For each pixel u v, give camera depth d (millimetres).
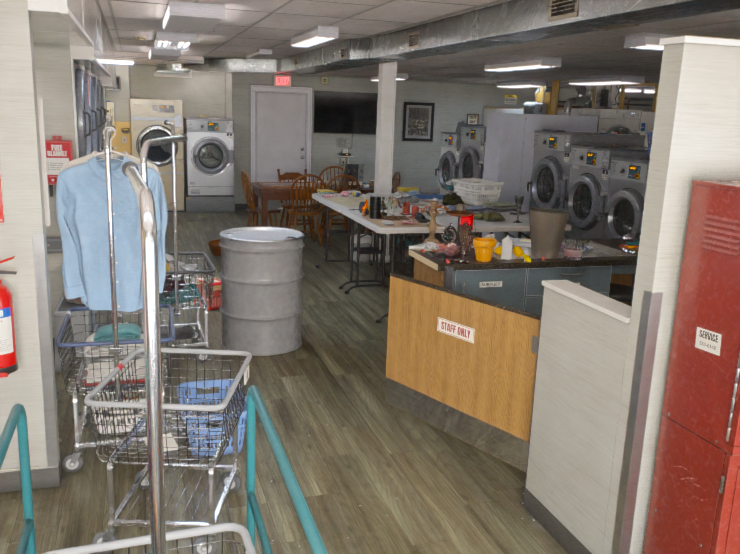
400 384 4169
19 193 3178
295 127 12996
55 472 3496
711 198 2404
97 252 3532
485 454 4005
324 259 8986
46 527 3180
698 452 2499
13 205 3182
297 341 5634
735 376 2332
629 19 3819
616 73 9230
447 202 7681
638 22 3950
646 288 2589
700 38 2373
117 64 12153
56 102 5018
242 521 3277
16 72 3071
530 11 4494
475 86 13779
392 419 4412
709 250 2419
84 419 3923
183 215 12060
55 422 3444
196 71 12361
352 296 7265
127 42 9412
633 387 2673
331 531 3224
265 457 3878
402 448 4039
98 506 3357
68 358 3751
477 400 3713
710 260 2417
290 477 2019
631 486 2732
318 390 4821
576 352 3020
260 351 5441
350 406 4582
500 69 7831
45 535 3122
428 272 4625
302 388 4845
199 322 5701
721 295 2376
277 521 3287
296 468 3773
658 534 2710
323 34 6618
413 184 13860
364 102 13130
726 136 2503
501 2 4852
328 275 8136
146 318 1144
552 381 3205
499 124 10101
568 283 3201
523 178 10311
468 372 3740
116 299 3445
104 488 3513
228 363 5261
